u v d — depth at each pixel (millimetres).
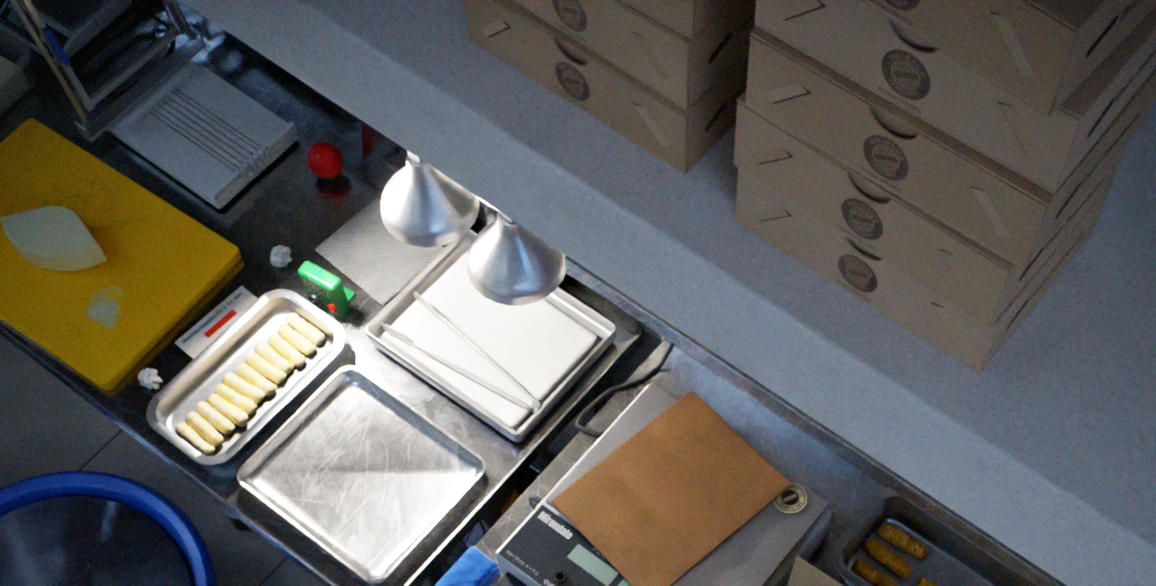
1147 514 918
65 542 2980
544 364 2406
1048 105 733
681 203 1018
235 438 2366
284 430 2352
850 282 975
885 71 805
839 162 882
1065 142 761
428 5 1094
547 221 1098
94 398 2403
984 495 986
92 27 2694
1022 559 1714
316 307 2475
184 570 2985
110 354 2414
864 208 897
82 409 3384
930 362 964
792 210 958
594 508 2129
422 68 1069
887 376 960
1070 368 962
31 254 2450
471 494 2328
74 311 2449
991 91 767
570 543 2130
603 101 1024
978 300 890
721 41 955
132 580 2956
